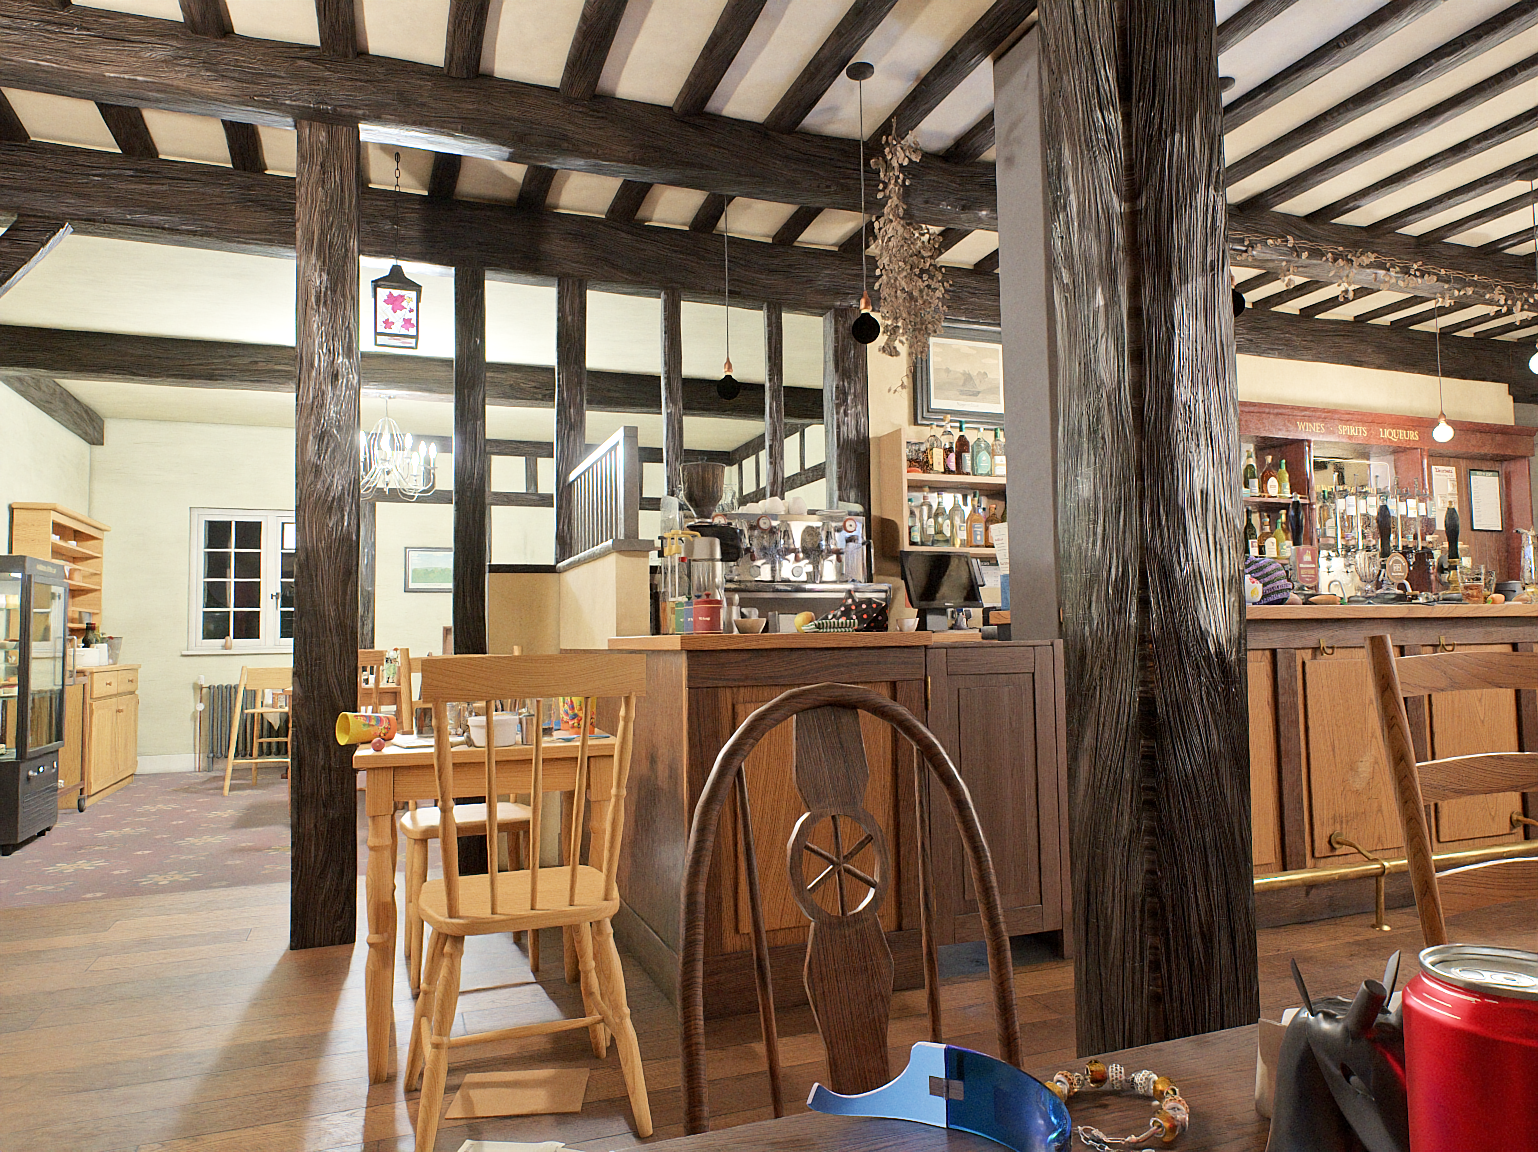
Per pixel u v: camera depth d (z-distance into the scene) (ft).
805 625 9.284
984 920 3.530
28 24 10.105
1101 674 4.579
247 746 27.225
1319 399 20.801
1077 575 4.752
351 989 9.510
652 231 15.751
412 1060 7.285
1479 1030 1.102
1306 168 14.457
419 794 7.699
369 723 8.322
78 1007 9.150
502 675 6.323
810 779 3.416
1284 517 19.894
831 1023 3.256
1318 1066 1.433
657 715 9.636
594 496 13.305
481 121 11.602
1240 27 10.925
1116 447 4.514
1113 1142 1.583
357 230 11.412
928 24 10.912
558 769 8.047
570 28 10.878
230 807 20.531
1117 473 4.506
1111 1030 4.482
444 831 6.313
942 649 9.783
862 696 3.499
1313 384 20.768
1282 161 14.229
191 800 21.569
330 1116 6.944
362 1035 8.381
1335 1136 1.416
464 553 14.568
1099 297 4.633
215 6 10.226
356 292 11.365
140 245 15.292
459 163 13.696
